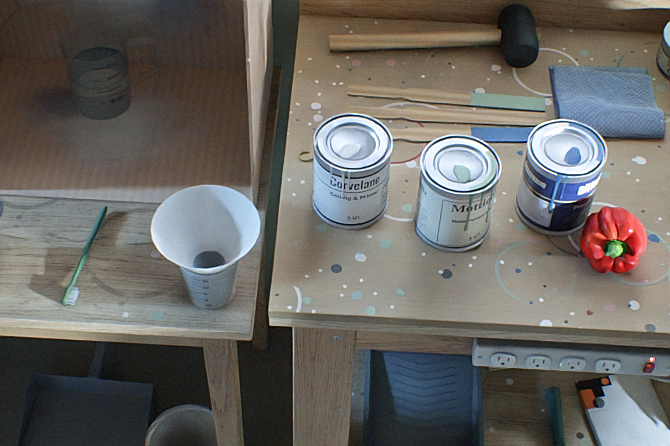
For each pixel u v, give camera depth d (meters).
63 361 2.551
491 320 1.550
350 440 2.219
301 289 1.576
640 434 2.224
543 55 1.882
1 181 1.840
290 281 1.584
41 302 1.699
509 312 1.559
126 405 2.481
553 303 1.570
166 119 1.934
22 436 2.422
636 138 1.769
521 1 1.884
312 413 1.811
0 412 2.467
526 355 1.602
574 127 1.607
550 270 1.605
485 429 2.241
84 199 1.822
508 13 1.861
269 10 1.869
